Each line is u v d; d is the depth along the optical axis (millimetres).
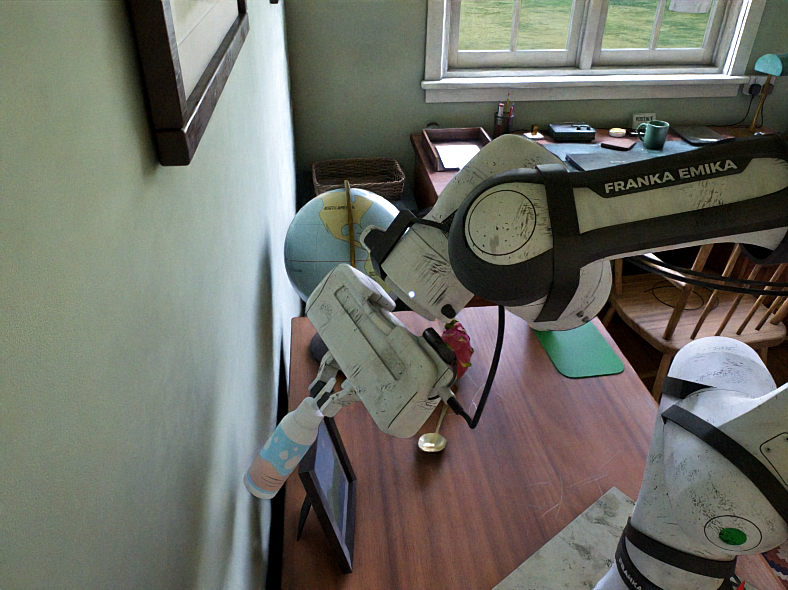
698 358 657
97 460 284
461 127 2698
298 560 887
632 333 2737
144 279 372
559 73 2653
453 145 2524
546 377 1236
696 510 535
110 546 295
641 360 2576
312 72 2502
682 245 412
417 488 998
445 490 996
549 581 849
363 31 2442
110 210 319
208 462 527
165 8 368
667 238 402
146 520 351
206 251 568
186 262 485
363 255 1070
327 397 606
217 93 541
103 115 317
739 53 2653
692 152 410
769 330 1972
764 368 643
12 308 216
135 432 340
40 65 248
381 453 1061
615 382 1225
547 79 2608
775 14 2598
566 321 520
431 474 1023
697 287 2188
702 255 1682
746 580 870
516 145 542
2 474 203
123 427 321
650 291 2161
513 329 1373
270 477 637
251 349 847
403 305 2608
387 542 914
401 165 2758
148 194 390
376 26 2438
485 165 548
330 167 2579
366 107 2603
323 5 2376
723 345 666
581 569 865
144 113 391
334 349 613
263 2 1364
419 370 535
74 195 274
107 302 308
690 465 550
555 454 1064
